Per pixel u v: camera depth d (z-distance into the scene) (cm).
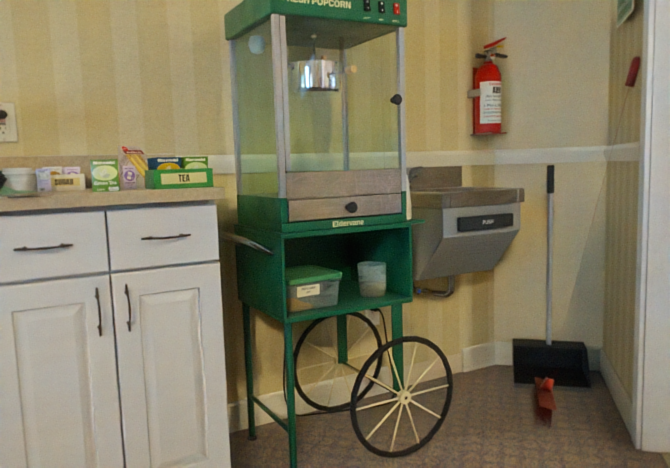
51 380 134.4
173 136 189.1
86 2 173.3
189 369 150.2
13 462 132.0
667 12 168.6
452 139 245.5
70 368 136.2
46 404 134.3
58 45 170.7
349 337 229.0
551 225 247.3
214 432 155.0
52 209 133.2
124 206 140.8
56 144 172.7
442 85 240.5
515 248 260.2
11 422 131.0
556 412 215.0
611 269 235.6
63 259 133.3
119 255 139.2
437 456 185.4
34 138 169.7
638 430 185.2
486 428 203.8
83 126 175.8
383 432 203.2
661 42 169.9
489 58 240.3
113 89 179.0
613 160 228.0
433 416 214.8
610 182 238.1
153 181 143.8
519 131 253.8
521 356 263.7
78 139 175.4
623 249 212.9
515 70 251.2
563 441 192.7
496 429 202.8
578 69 244.6
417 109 235.4
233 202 200.9
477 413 216.2
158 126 186.5
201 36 190.7
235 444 197.7
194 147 192.7
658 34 169.9
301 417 217.4
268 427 209.9
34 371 132.5
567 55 245.0
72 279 134.9
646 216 177.1
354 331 229.9
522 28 248.5
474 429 203.4
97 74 176.4
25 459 133.1
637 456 181.6
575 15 242.4
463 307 256.8
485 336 264.8
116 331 140.6
